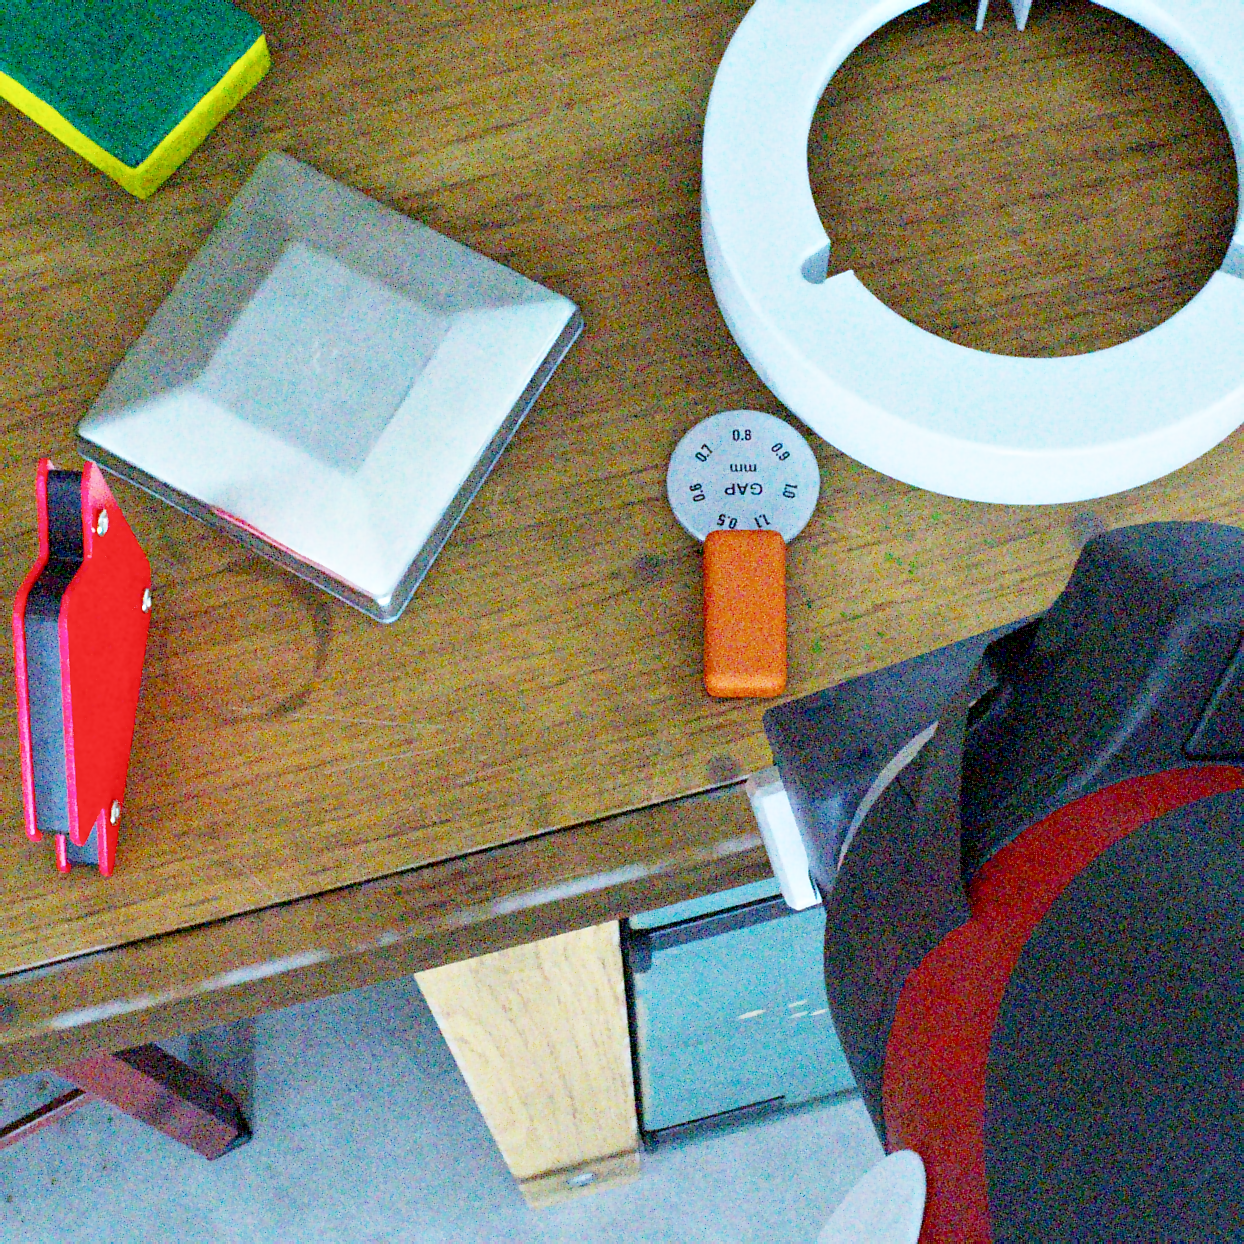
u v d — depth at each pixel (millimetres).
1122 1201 244
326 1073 1575
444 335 718
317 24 774
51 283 748
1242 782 325
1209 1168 239
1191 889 279
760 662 695
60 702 638
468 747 703
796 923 940
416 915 689
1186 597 335
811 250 709
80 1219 1549
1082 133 760
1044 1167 257
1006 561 718
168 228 753
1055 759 344
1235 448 728
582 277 747
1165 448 703
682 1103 1289
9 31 748
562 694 708
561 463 729
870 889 366
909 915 345
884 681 452
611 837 695
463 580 718
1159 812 317
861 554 719
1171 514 722
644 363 738
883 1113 342
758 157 718
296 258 726
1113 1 740
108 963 686
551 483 727
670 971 961
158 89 741
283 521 708
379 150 760
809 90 725
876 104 763
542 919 709
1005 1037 279
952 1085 295
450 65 769
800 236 710
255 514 709
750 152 719
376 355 717
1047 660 371
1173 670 334
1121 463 702
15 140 763
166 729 706
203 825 697
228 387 714
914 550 720
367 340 718
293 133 763
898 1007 336
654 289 745
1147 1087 251
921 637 712
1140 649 341
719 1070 1220
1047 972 282
